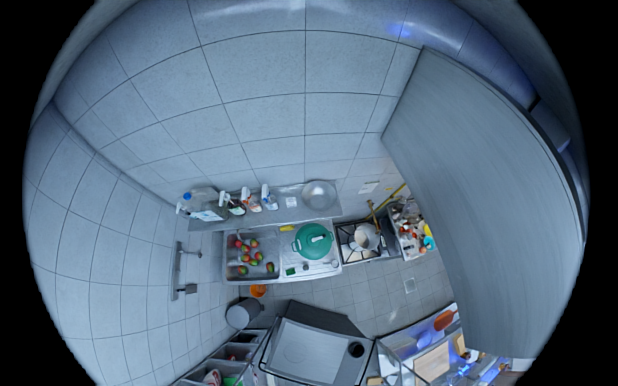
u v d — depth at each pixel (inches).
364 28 11.06
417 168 18.98
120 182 21.36
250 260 60.89
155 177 26.74
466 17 6.46
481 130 8.85
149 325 19.25
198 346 31.37
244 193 27.69
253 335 59.13
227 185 35.06
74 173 9.94
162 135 18.59
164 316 24.91
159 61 9.84
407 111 18.65
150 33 6.78
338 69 15.56
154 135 18.03
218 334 44.26
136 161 21.13
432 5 7.03
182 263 38.92
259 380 37.14
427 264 81.66
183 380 16.87
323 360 36.62
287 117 21.35
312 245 46.16
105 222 16.62
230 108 18.20
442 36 10.08
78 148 10.37
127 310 15.58
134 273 21.10
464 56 11.50
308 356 37.48
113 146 16.12
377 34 11.55
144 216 27.83
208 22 8.52
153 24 6.16
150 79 11.03
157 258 29.46
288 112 20.59
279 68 14.75
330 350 38.57
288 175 35.30
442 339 34.95
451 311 57.82
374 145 29.40
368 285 77.83
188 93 14.58
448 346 32.40
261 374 38.83
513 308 4.46
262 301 73.25
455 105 10.97
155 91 12.57
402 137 21.09
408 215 57.36
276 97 18.16
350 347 37.93
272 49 12.66
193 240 47.37
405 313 67.54
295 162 31.38
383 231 74.31
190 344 28.72
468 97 9.17
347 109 21.20
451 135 12.50
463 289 10.99
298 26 10.82
